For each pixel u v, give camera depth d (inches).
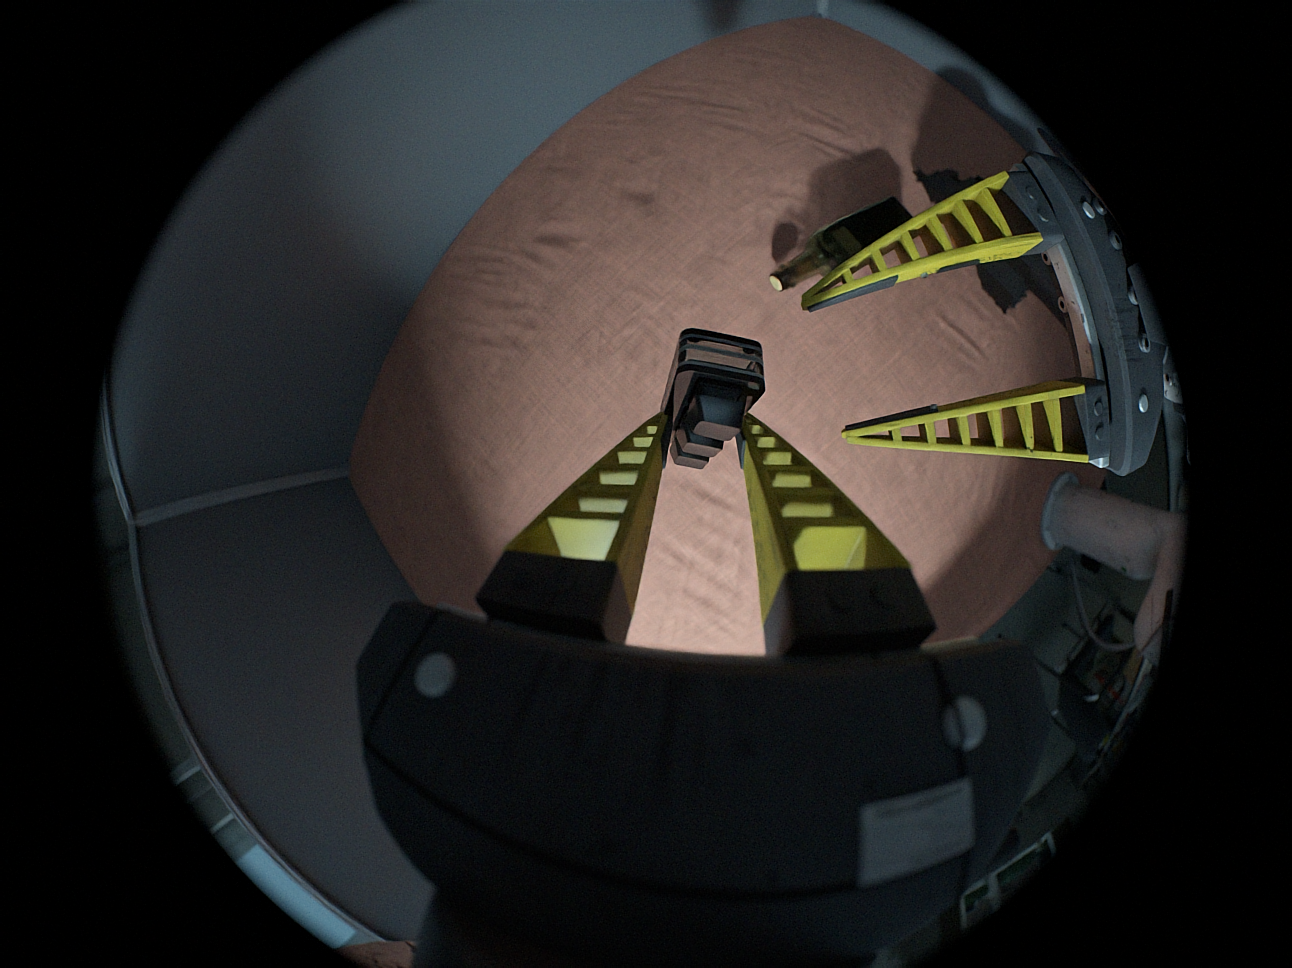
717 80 7.47
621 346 13.14
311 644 12.23
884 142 6.24
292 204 4.26
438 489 18.32
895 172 6.83
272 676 8.49
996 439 2.07
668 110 9.05
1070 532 5.81
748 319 11.37
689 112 8.84
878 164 7.02
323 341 12.22
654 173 10.56
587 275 12.78
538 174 11.95
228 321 5.15
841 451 11.41
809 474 2.78
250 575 10.34
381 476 20.41
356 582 18.04
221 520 9.39
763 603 2.24
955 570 10.41
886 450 10.76
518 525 16.79
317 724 9.26
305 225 5.84
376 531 22.32
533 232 12.93
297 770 6.05
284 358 10.28
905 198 7.23
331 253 8.46
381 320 15.07
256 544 11.70
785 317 10.90
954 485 9.88
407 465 18.97
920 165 5.98
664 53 6.80
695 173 10.08
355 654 14.66
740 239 10.54
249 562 10.64
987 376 8.20
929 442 2.72
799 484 2.88
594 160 11.02
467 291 14.78
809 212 9.23
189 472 6.25
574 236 12.45
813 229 9.43
